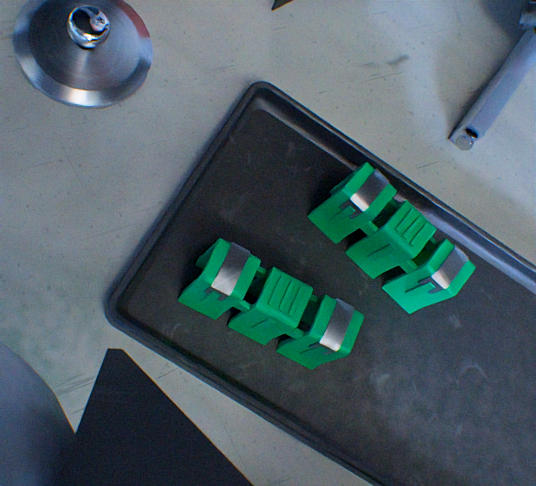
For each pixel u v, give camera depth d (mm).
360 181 360
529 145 460
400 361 390
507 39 476
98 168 367
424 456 381
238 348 363
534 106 469
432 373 394
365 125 424
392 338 392
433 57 453
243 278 328
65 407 335
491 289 419
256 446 358
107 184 367
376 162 402
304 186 397
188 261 366
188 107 391
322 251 391
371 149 422
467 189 436
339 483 367
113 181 368
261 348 367
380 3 450
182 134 386
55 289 346
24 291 341
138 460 51
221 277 324
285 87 414
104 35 359
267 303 329
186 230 370
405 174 425
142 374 70
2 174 352
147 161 377
